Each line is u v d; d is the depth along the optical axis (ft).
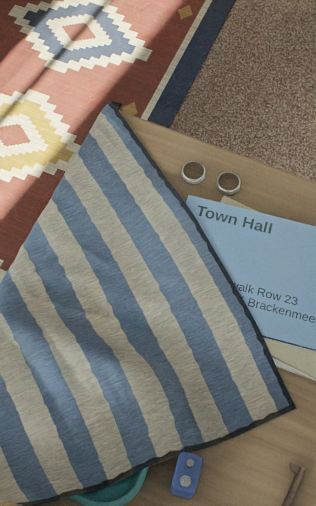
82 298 1.864
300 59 5.596
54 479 1.600
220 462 1.681
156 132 2.107
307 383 1.767
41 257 1.912
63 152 5.172
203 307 1.809
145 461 1.610
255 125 5.304
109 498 1.604
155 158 2.065
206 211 1.942
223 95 5.430
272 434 1.711
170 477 1.666
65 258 1.904
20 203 4.981
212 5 5.832
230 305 1.813
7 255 4.800
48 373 1.715
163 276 1.851
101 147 2.071
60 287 1.878
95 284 1.874
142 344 1.799
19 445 1.645
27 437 1.659
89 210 1.981
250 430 1.715
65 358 1.719
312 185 2.026
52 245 1.930
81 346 1.731
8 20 5.756
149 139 2.095
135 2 5.845
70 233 1.948
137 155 2.065
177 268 1.858
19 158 5.149
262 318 1.803
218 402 1.742
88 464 1.651
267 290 1.838
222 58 5.596
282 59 5.595
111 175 2.030
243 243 1.899
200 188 2.020
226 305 1.813
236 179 2.026
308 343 1.773
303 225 1.923
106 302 1.853
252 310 1.813
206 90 5.451
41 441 1.655
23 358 1.722
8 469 1.599
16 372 1.715
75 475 1.629
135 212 1.979
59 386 1.707
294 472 1.661
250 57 5.602
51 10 5.804
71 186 2.004
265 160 5.165
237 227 1.920
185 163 2.031
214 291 1.831
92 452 1.655
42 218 1.970
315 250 1.890
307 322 1.798
